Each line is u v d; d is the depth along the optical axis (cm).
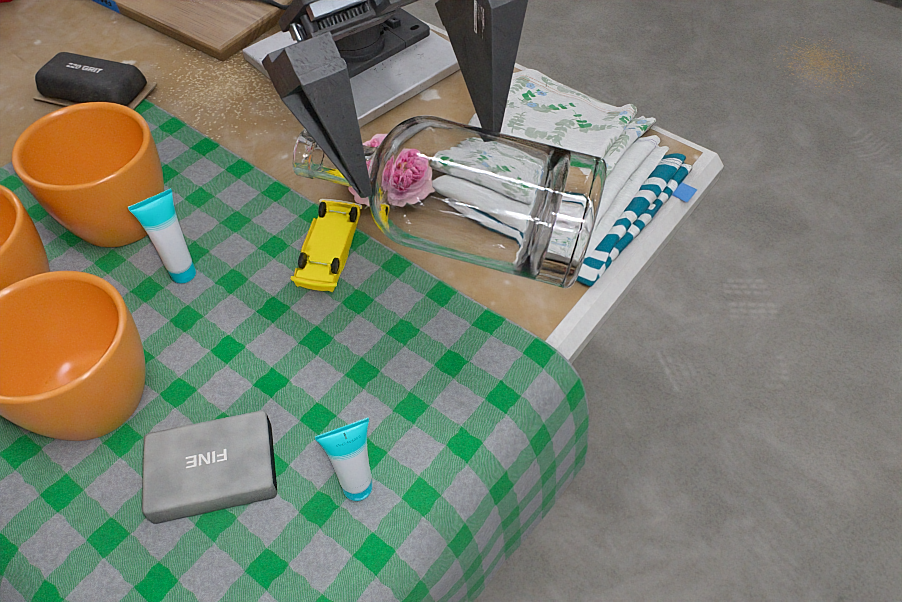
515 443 62.4
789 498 135.6
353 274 71.7
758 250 171.7
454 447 60.4
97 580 54.1
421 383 64.3
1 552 56.0
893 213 178.8
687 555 129.3
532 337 66.8
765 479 137.8
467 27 42.7
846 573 127.7
